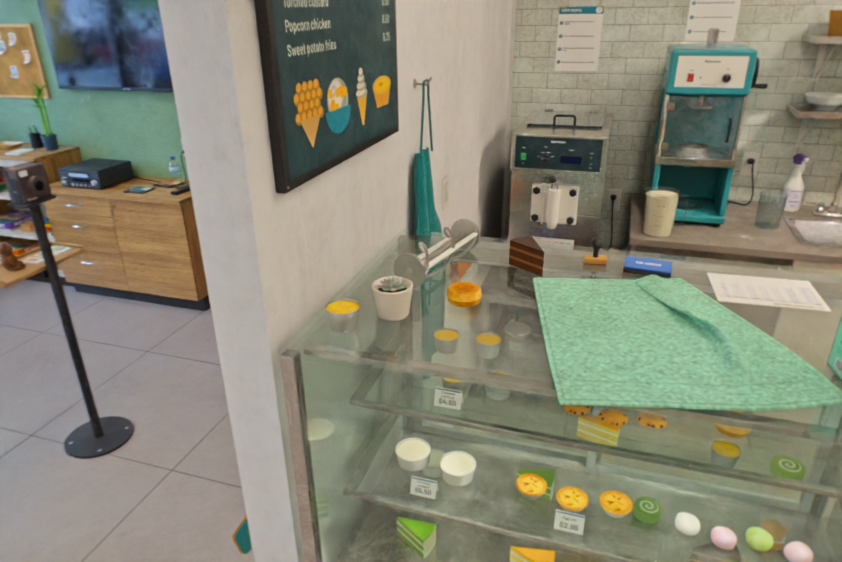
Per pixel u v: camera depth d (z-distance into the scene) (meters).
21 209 4.710
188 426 2.934
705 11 2.799
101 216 3.932
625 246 3.348
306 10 1.102
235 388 1.237
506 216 3.496
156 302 4.153
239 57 0.966
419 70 1.810
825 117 2.610
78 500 2.502
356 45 1.321
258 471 1.316
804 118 2.840
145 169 4.189
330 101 1.235
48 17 3.857
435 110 2.013
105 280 4.146
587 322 1.202
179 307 4.104
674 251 2.592
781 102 2.848
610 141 3.155
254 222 1.062
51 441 2.849
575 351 1.103
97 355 3.551
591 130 2.645
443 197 2.217
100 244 4.027
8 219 4.458
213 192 1.061
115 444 2.803
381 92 1.488
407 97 1.738
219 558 2.227
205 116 1.005
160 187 3.945
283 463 1.281
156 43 3.687
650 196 2.573
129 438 2.851
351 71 1.312
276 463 1.288
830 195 2.936
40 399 3.158
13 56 4.144
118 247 3.986
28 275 2.438
